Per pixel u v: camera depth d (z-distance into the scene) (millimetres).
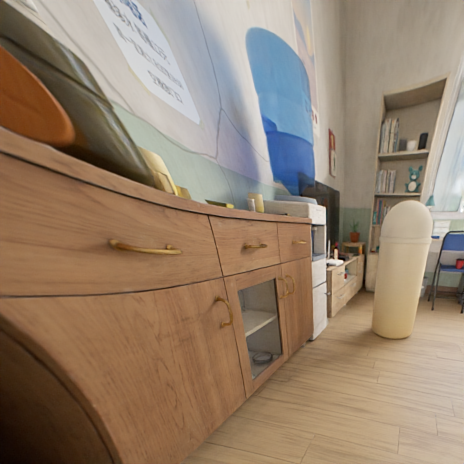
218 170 1300
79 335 568
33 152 534
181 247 704
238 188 1419
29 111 576
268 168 1658
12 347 550
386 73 2780
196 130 1220
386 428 1110
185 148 1167
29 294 530
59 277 546
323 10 2353
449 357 1756
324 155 2484
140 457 715
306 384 1379
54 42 604
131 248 591
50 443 670
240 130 1442
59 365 562
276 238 1133
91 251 570
